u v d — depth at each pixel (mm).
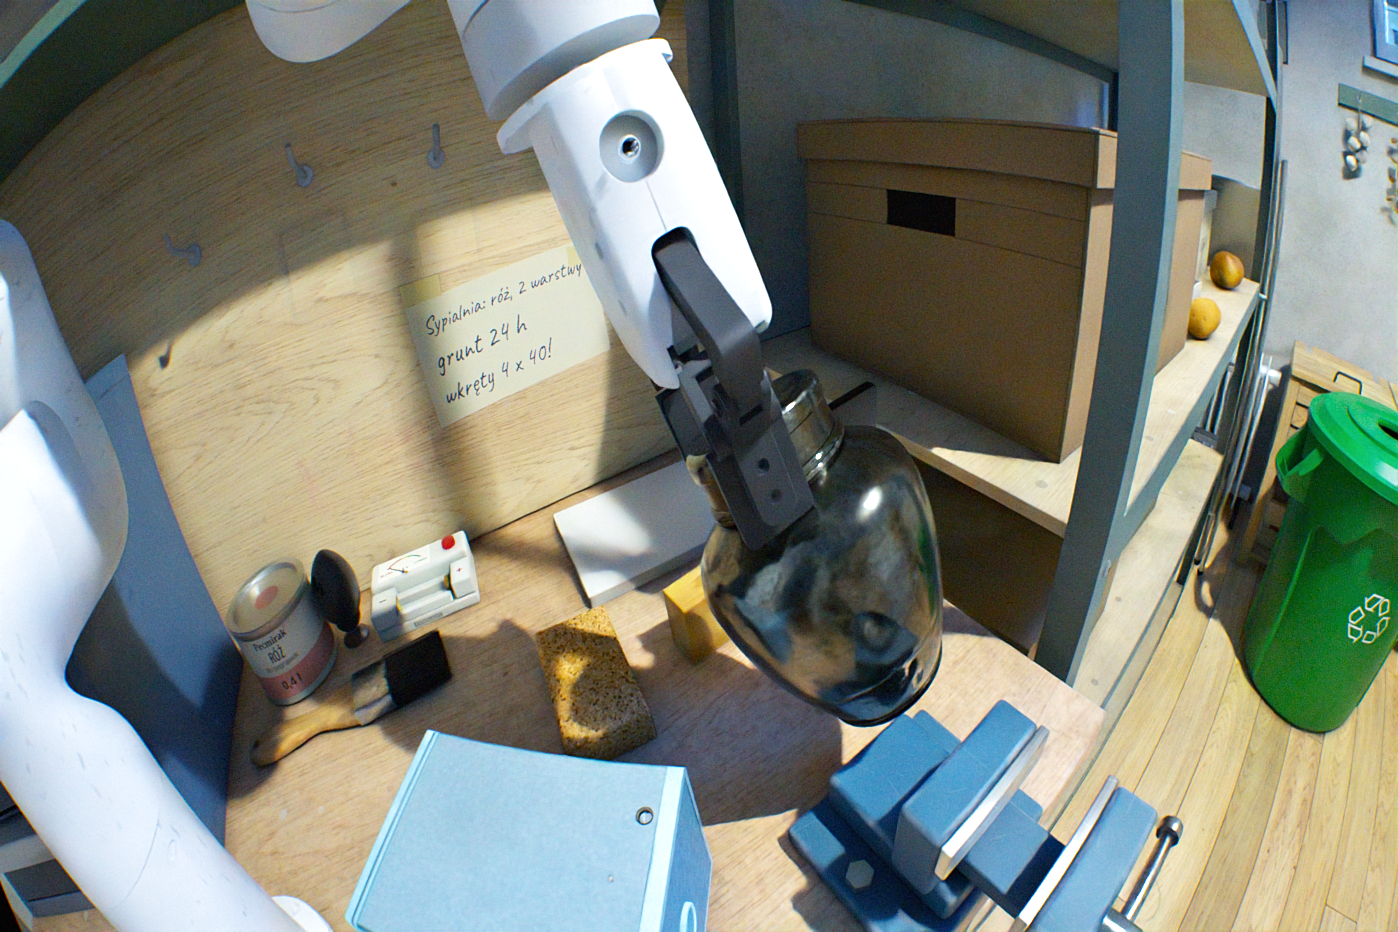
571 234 192
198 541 306
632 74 152
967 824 199
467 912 161
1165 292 295
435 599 422
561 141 152
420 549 458
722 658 405
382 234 387
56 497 63
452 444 487
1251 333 1104
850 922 241
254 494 348
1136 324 294
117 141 157
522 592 465
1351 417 923
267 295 323
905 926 225
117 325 204
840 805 275
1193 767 1056
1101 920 152
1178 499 1127
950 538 681
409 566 436
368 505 438
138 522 207
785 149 688
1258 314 1180
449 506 499
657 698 373
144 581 199
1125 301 296
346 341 389
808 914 246
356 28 134
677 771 232
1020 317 443
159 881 67
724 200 175
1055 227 390
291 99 287
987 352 482
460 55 381
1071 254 386
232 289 295
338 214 353
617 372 591
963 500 746
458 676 378
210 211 260
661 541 505
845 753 332
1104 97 1267
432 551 456
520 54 145
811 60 668
